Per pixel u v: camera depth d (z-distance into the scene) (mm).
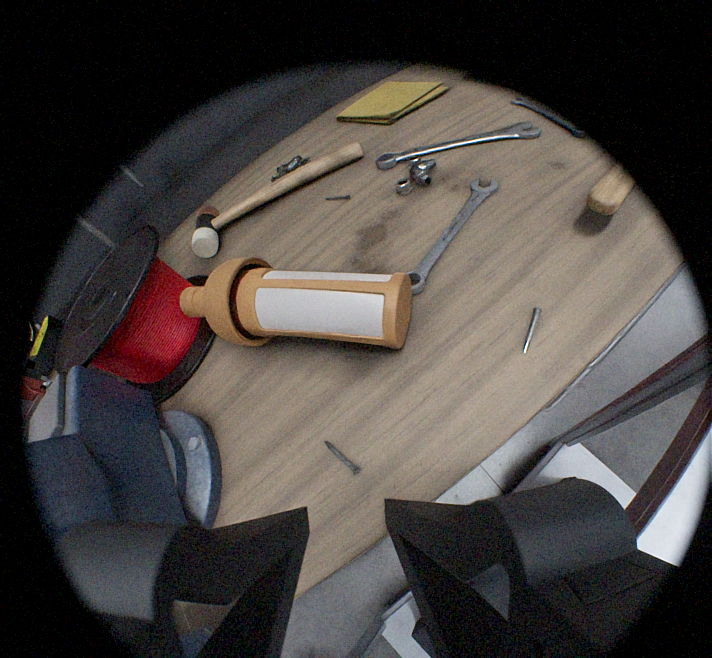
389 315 189
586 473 762
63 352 256
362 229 298
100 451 178
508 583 665
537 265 220
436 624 56
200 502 236
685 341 863
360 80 436
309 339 271
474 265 240
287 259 322
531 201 242
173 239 467
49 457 132
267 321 226
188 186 437
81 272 436
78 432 169
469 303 230
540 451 956
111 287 248
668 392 345
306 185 369
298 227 337
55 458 135
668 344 887
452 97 350
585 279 203
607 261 201
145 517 179
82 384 197
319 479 225
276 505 230
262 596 64
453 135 312
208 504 237
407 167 314
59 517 118
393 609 828
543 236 227
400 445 213
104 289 265
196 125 381
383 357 240
